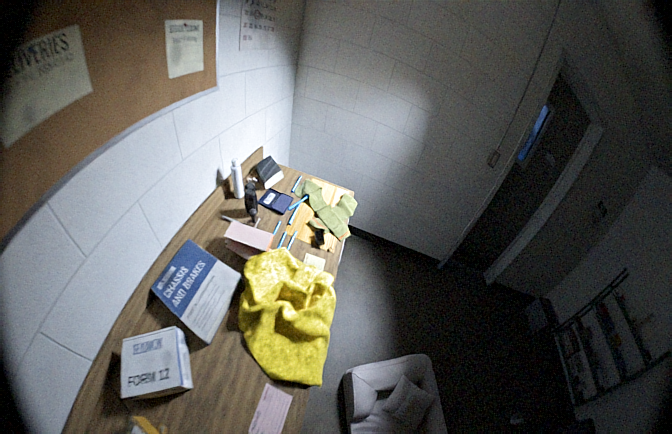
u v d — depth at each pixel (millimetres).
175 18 235
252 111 809
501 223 1583
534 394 1000
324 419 851
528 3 450
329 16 875
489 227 1655
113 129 192
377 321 1374
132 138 260
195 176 555
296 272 608
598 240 1015
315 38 972
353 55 1004
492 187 1256
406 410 827
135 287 334
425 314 1505
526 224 1476
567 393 879
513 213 1473
